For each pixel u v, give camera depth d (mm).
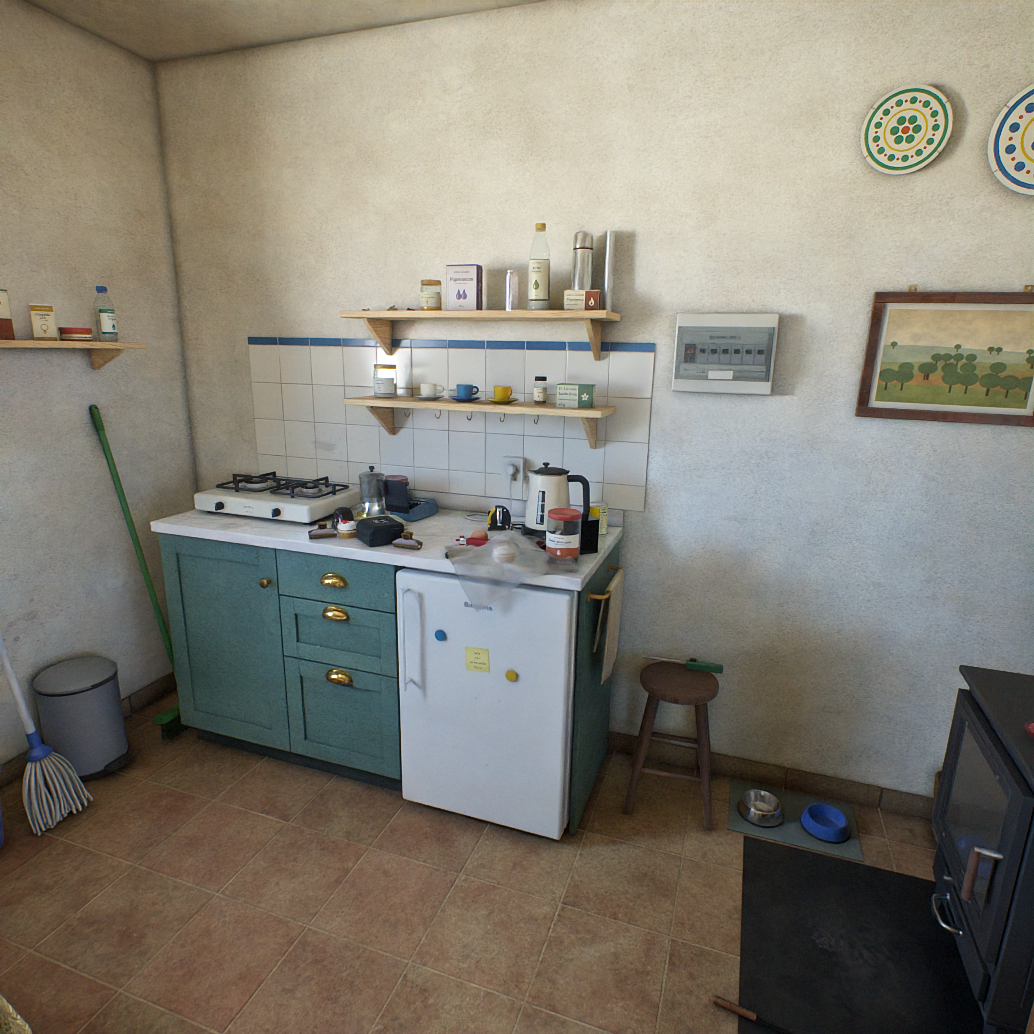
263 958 1652
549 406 2171
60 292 2290
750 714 2329
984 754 1462
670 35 1942
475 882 1900
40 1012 1509
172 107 2554
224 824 2110
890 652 2126
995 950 1344
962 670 1651
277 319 2612
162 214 2643
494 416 2393
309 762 2394
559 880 1913
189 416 2869
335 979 1601
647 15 1950
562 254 2187
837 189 1890
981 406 1881
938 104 1747
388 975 1614
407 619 2010
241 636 2283
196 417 2860
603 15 1988
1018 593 1967
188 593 2321
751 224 1982
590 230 2141
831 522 2097
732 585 2247
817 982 1615
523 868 1955
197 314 2736
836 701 2218
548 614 1846
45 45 2165
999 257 1800
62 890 1845
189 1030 1475
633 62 1990
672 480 2235
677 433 2194
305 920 1763
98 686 2248
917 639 2090
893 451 1993
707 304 2074
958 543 1990
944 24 1728
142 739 2553
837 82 1833
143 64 2501
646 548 2319
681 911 1815
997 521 1943
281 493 2333
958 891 1529
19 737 2308
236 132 2487
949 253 1836
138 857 1968
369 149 2328
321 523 2093
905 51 1768
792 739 2299
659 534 2292
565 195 2142
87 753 2284
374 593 2043
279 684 2263
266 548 2146
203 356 2774
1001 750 1404
